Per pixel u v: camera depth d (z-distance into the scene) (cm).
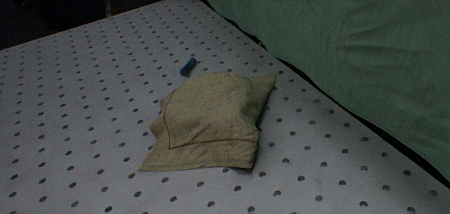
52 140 71.9
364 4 51.5
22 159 68.1
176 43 102.5
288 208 52.2
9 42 345.7
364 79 60.3
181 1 131.6
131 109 77.7
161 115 65.7
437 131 51.2
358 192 53.1
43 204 58.2
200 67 89.5
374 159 58.1
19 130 76.0
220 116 61.1
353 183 54.6
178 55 96.2
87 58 101.1
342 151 60.9
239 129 59.2
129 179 60.6
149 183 59.3
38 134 74.1
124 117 75.6
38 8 310.7
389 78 55.2
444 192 51.4
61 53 105.9
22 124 77.7
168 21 117.0
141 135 70.0
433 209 49.4
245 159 57.8
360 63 59.0
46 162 66.6
